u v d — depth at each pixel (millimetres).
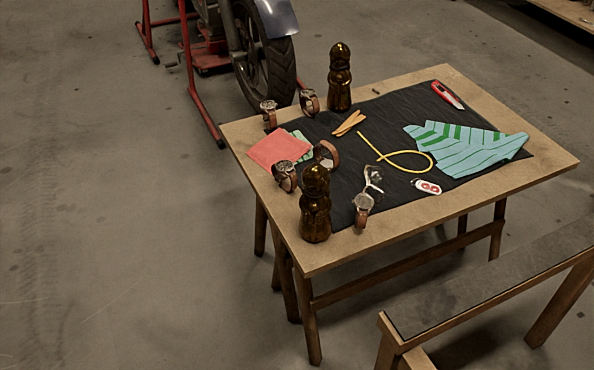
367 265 1634
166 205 1840
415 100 1379
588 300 1532
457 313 821
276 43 1775
